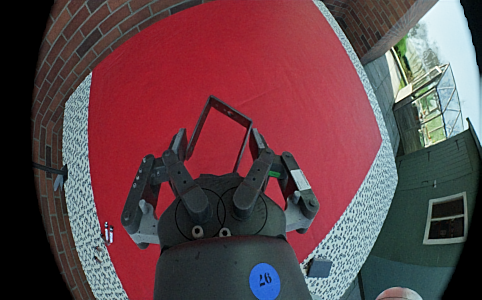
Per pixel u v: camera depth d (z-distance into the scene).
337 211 0.423
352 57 0.705
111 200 0.237
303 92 0.501
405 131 2.304
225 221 0.068
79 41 0.198
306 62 0.549
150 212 0.063
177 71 0.396
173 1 0.542
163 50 0.399
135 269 0.208
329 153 0.469
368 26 1.207
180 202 0.070
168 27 0.427
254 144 0.144
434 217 0.887
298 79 0.510
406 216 0.961
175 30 0.431
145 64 0.369
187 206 0.062
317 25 0.667
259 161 0.104
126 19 0.401
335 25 0.752
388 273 0.754
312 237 0.378
